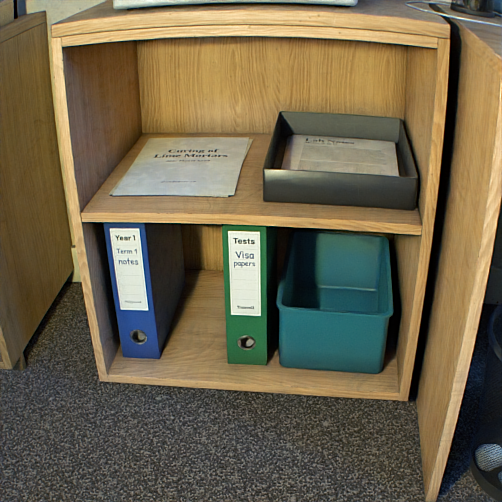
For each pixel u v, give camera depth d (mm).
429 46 843
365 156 1227
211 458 1198
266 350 1287
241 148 1285
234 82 1300
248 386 1270
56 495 1127
